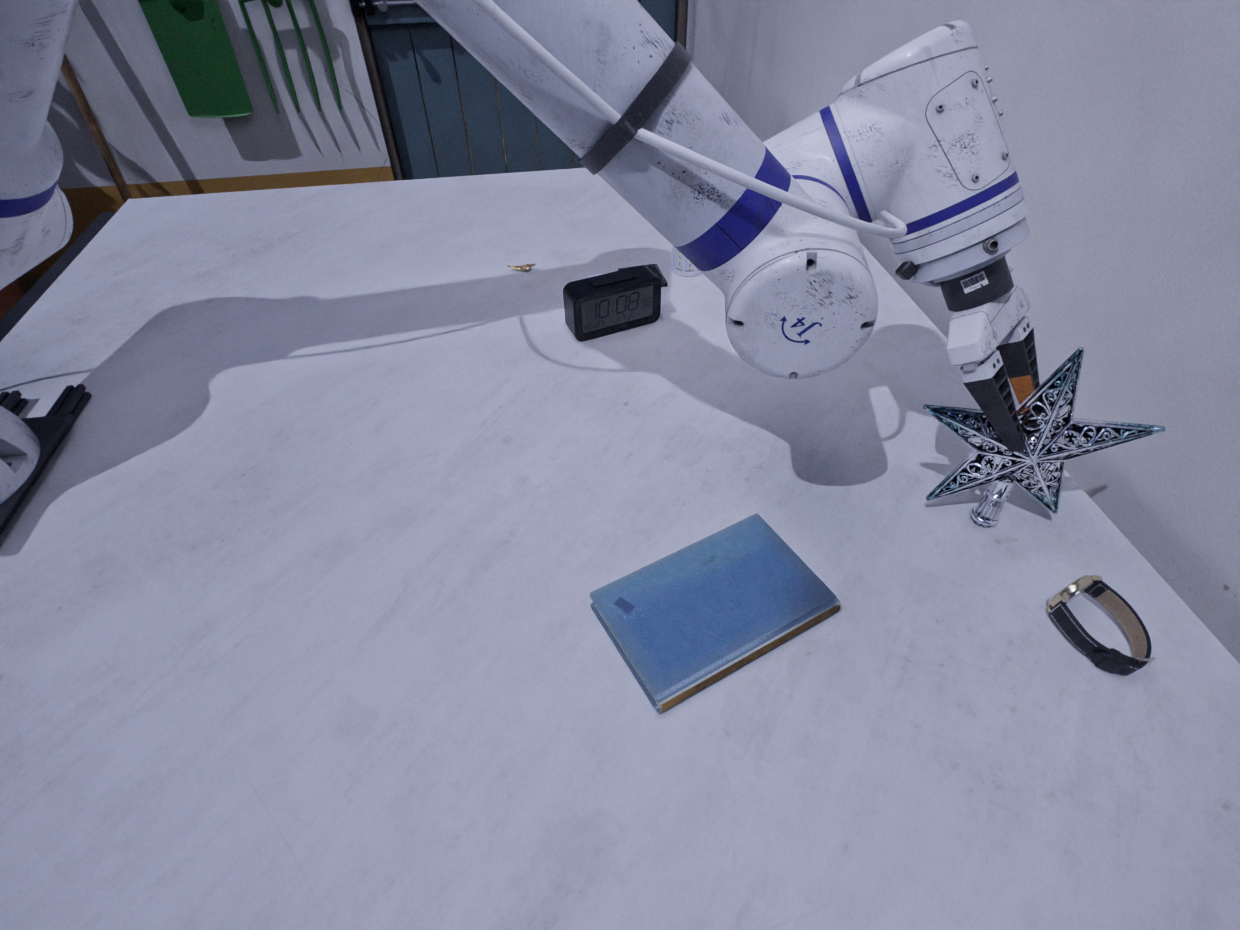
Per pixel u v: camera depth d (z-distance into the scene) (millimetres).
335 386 839
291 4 1756
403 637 583
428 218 1185
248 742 518
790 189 426
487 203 1229
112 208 2063
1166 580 665
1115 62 650
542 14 349
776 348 450
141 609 605
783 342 446
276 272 1049
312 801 486
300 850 463
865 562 637
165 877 452
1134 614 559
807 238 417
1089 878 448
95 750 514
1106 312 695
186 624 594
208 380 850
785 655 568
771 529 640
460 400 817
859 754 508
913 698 539
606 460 740
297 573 633
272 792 491
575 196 1249
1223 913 433
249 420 793
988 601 605
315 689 549
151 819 478
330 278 1034
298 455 749
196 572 634
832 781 494
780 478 718
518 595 613
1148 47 615
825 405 805
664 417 792
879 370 855
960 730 520
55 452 755
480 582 624
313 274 1044
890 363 865
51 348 904
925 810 479
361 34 1869
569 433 772
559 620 594
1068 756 505
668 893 443
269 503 697
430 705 538
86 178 1994
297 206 1226
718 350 889
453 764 504
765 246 424
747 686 548
